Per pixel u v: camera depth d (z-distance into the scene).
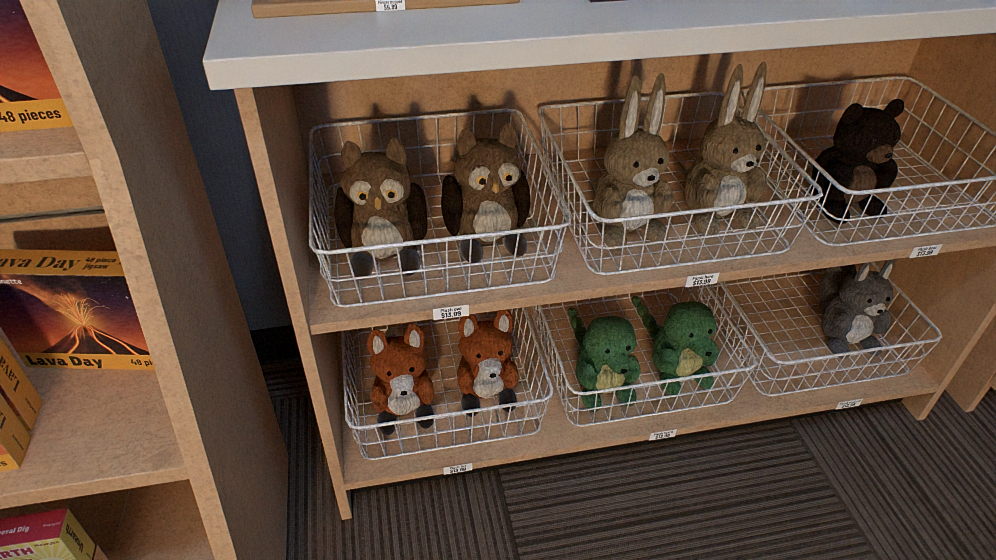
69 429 0.819
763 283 1.557
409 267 0.981
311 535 1.202
